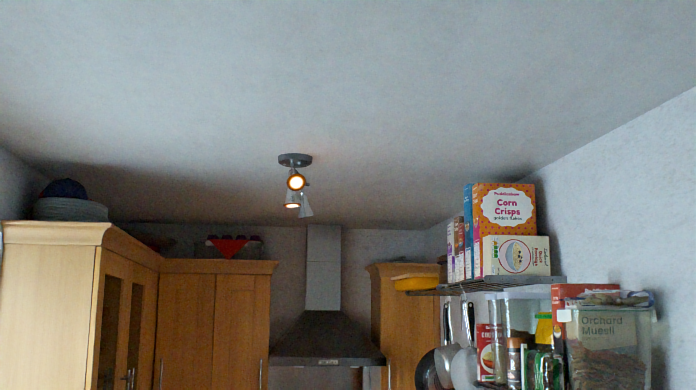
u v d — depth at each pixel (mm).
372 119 1813
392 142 2046
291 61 1410
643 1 1129
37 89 1595
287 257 3900
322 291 3722
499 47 1328
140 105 1710
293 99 1654
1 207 2153
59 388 2115
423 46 1327
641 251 1731
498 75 1479
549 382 1672
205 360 3428
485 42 1305
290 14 1193
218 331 3463
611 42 1297
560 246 2203
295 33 1272
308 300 3703
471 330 2668
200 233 3861
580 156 2083
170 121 1847
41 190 2540
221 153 2200
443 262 2726
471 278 2358
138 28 1255
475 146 2083
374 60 1401
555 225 2246
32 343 2130
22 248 2180
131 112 1769
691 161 1538
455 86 1552
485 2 1140
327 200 3049
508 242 2171
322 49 1346
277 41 1309
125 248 2595
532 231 2275
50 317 2151
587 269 2015
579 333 1693
